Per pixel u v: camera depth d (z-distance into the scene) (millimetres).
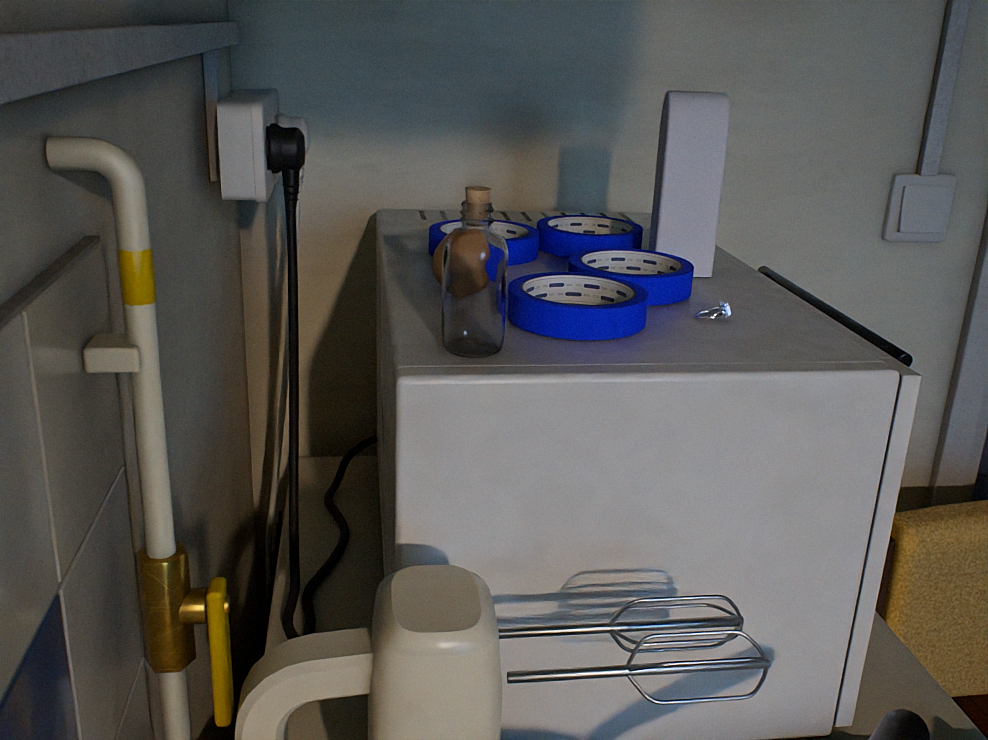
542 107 1072
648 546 613
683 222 783
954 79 1118
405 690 452
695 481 602
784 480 611
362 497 1044
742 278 805
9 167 360
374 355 1142
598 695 648
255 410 1144
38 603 364
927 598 1092
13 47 331
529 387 564
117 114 524
